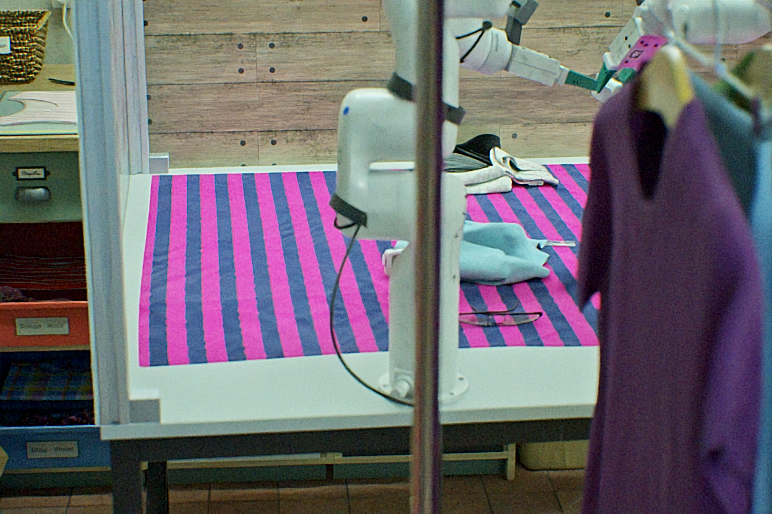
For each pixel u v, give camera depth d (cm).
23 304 361.4
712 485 115.1
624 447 143.9
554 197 315.3
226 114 333.6
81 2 194.7
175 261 277.2
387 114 210.1
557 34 336.7
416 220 131.1
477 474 390.3
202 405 218.7
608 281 157.4
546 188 321.5
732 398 112.8
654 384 131.9
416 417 136.5
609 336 147.8
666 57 128.0
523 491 381.7
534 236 290.5
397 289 216.4
